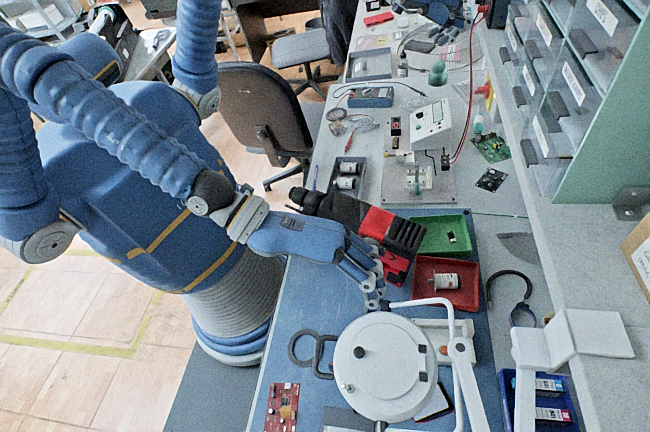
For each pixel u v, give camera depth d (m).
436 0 0.890
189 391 1.578
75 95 0.483
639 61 0.281
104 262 2.200
